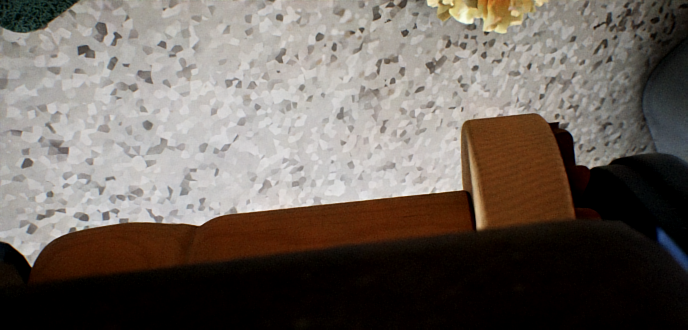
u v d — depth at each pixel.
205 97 0.243
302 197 0.283
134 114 0.234
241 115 0.253
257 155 0.264
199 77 0.238
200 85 0.240
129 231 0.097
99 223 0.247
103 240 0.096
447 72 0.287
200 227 0.097
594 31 0.315
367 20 0.258
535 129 0.086
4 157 0.221
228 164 0.260
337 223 0.092
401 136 0.292
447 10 0.241
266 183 0.272
